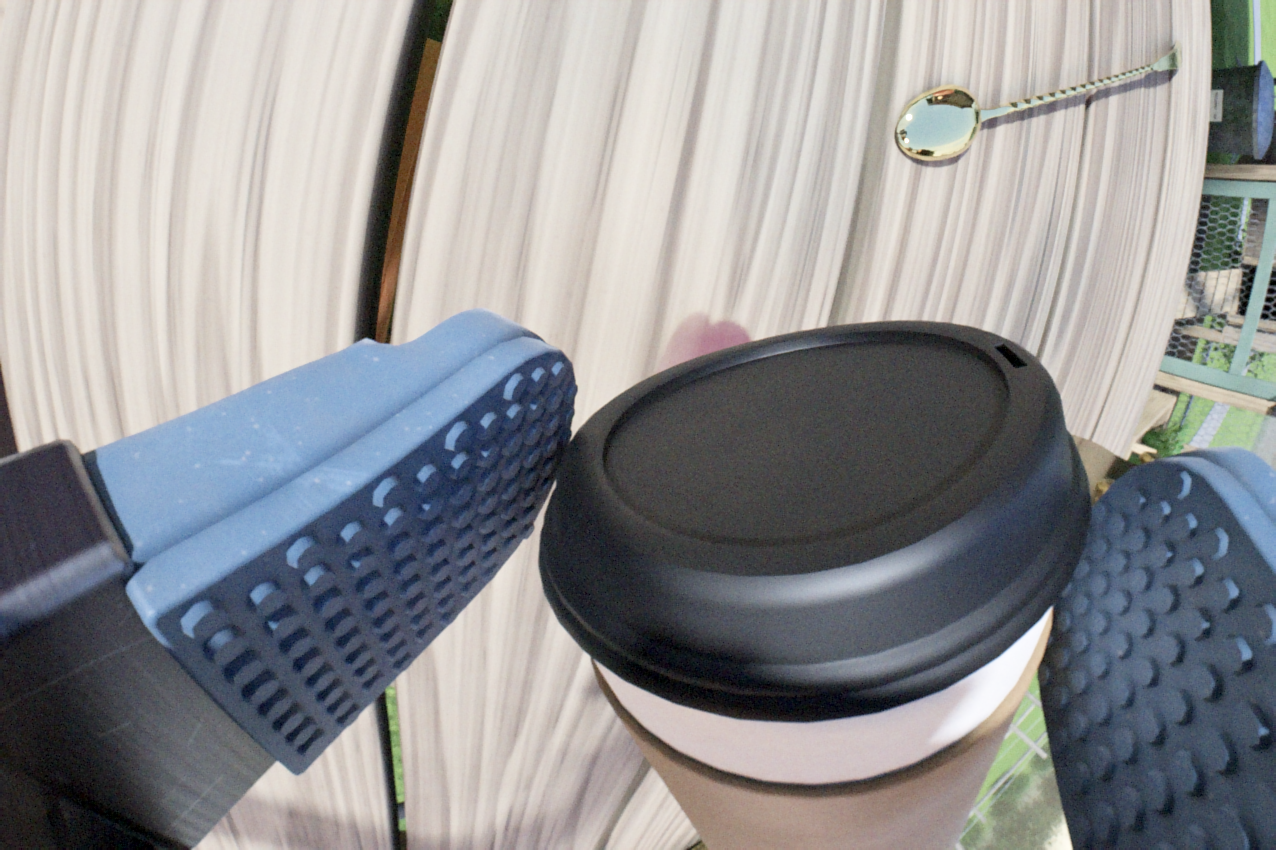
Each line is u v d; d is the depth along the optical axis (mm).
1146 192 231
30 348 52
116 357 67
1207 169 1263
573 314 116
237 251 89
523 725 72
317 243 97
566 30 125
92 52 80
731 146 136
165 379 73
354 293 99
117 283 73
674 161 130
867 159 163
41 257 62
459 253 109
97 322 67
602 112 125
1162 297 244
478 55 117
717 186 133
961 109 157
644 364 120
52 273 63
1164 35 256
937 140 153
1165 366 1100
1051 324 187
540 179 118
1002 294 171
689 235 129
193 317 81
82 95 77
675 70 133
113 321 70
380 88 108
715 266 130
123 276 74
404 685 65
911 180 157
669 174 129
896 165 155
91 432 55
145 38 87
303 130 100
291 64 101
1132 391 228
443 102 113
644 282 123
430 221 108
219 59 94
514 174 116
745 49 141
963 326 56
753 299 133
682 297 126
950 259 161
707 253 130
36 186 66
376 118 107
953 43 171
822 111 147
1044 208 185
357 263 100
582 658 91
